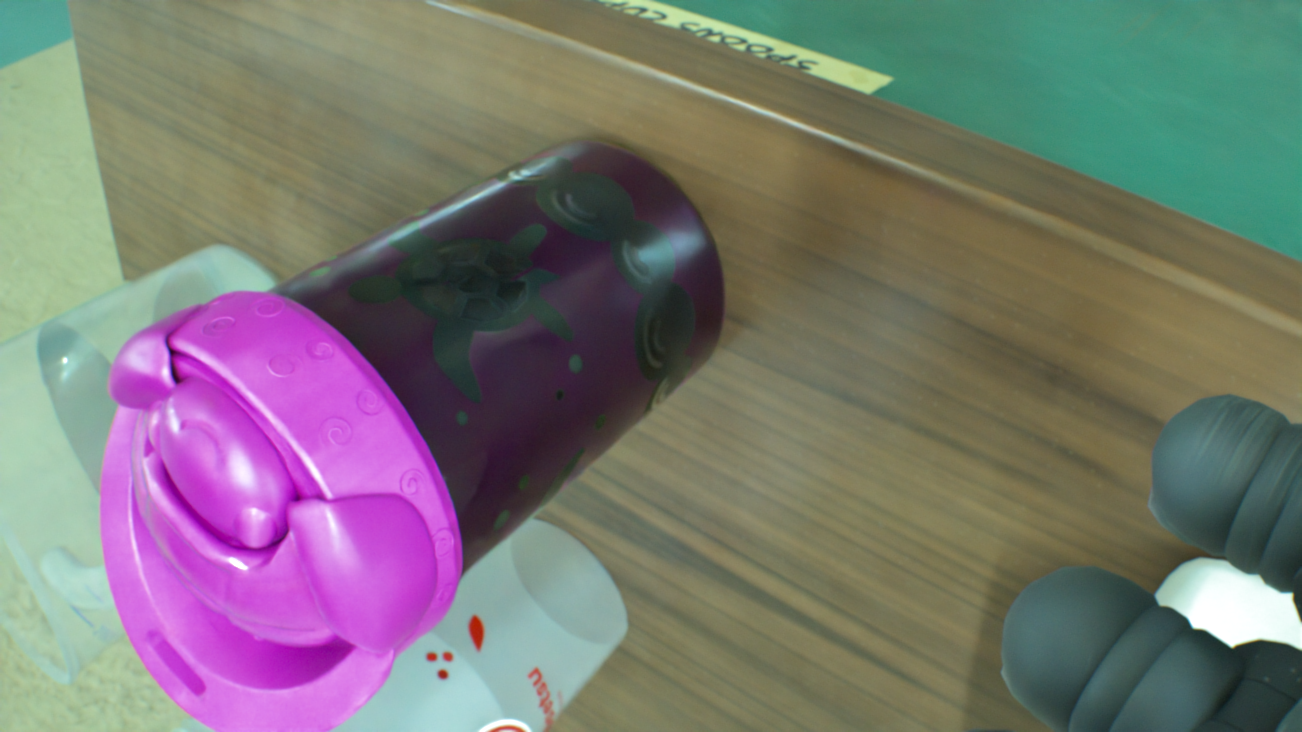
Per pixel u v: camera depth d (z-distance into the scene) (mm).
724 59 291
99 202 819
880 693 344
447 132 339
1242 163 352
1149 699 88
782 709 377
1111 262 236
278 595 214
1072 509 271
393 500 212
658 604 389
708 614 375
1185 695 87
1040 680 94
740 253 295
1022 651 95
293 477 207
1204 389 236
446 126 338
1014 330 258
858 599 330
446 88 330
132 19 419
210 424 203
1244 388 230
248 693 240
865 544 318
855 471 307
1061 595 95
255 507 204
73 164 862
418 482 217
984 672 314
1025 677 95
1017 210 244
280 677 241
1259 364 226
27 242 773
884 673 339
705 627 379
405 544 214
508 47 308
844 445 305
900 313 275
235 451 202
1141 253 233
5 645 505
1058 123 361
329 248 406
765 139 274
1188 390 239
